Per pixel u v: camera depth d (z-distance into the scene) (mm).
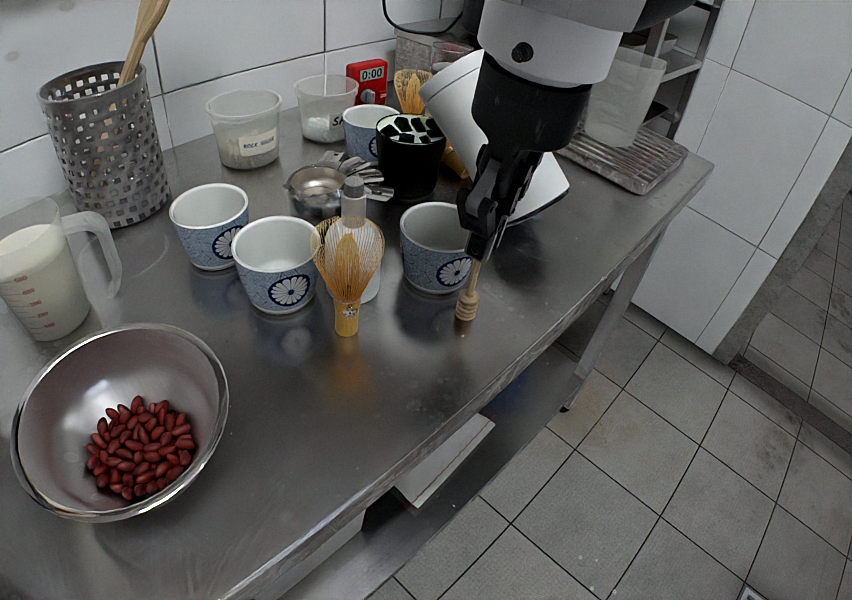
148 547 292
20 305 370
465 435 1067
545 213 623
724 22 1067
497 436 1106
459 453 1042
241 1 643
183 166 656
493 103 294
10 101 491
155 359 366
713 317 1491
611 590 988
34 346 406
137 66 490
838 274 2007
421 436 378
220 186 508
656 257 1571
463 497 991
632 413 1367
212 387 341
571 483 1197
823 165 1033
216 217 529
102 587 266
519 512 1136
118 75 579
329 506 330
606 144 764
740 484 1188
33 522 289
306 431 374
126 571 277
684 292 1542
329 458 358
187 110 688
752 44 1040
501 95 287
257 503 326
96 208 515
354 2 783
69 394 332
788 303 1800
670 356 1542
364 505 359
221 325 446
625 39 1051
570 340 1571
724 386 1456
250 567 292
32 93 507
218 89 705
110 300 458
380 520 944
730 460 1247
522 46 249
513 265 539
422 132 581
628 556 1049
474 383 419
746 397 1422
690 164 793
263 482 339
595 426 1330
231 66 697
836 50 882
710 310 1491
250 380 404
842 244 2235
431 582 1001
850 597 905
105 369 354
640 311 1696
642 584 995
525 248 564
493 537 1086
